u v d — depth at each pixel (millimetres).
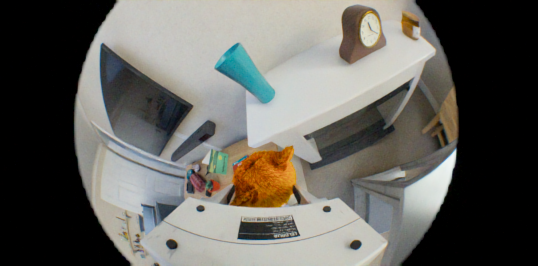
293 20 246
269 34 283
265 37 291
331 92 221
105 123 292
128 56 155
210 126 538
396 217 55
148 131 446
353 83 195
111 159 572
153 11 98
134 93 237
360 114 329
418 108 354
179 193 1627
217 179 705
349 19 125
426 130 236
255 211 62
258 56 345
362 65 191
